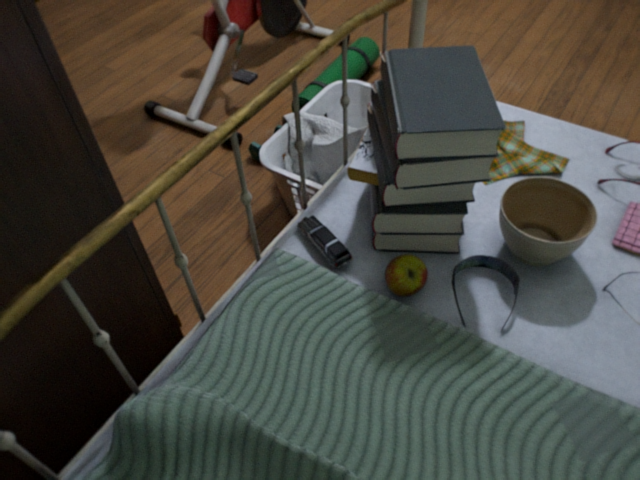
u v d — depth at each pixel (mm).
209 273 1811
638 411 780
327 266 1012
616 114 2280
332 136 1900
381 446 763
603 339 885
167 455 718
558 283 964
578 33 2725
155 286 1049
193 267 1831
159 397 740
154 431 717
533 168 1143
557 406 789
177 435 719
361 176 977
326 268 1009
